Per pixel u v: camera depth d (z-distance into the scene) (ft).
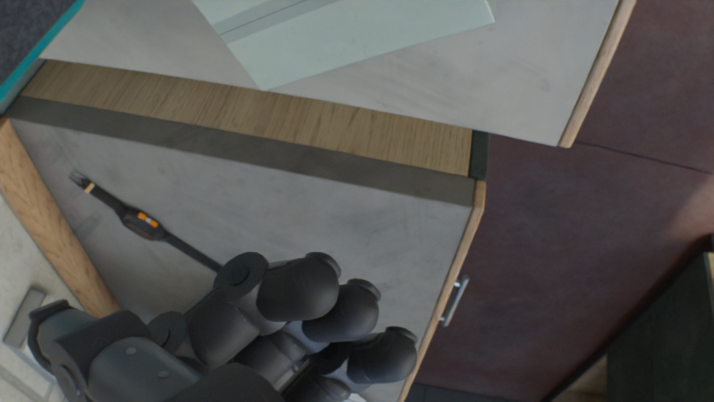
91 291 2.740
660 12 3.925
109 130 1.846
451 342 9.336
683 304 5.814
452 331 8.993
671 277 6.564
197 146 1.815
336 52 1.064
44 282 2.380
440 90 1.375
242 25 1.056
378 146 1.849
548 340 8.595
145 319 3.187
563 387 9.737
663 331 6.159
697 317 5.422
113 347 0.336
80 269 2.598
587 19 1.117
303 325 0.481
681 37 4.036
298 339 0.492
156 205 2.111
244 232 2.119
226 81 1.509
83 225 2.405
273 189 1.859
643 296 7.064
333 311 0.465
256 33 1.066
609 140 5.110
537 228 6.419
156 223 2.192
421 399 11.028
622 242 6.267
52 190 2.220
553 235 6.456
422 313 2.328
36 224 2.173
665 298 6.312
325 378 0.506
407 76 1.364
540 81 1.280
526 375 9.874
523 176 5.789
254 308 0.437
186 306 2.855
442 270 2.028
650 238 6.092
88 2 1.369
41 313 0.390
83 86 1.981
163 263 2.506
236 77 1.489
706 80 4.273
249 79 1.485
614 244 6.331
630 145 5.089
